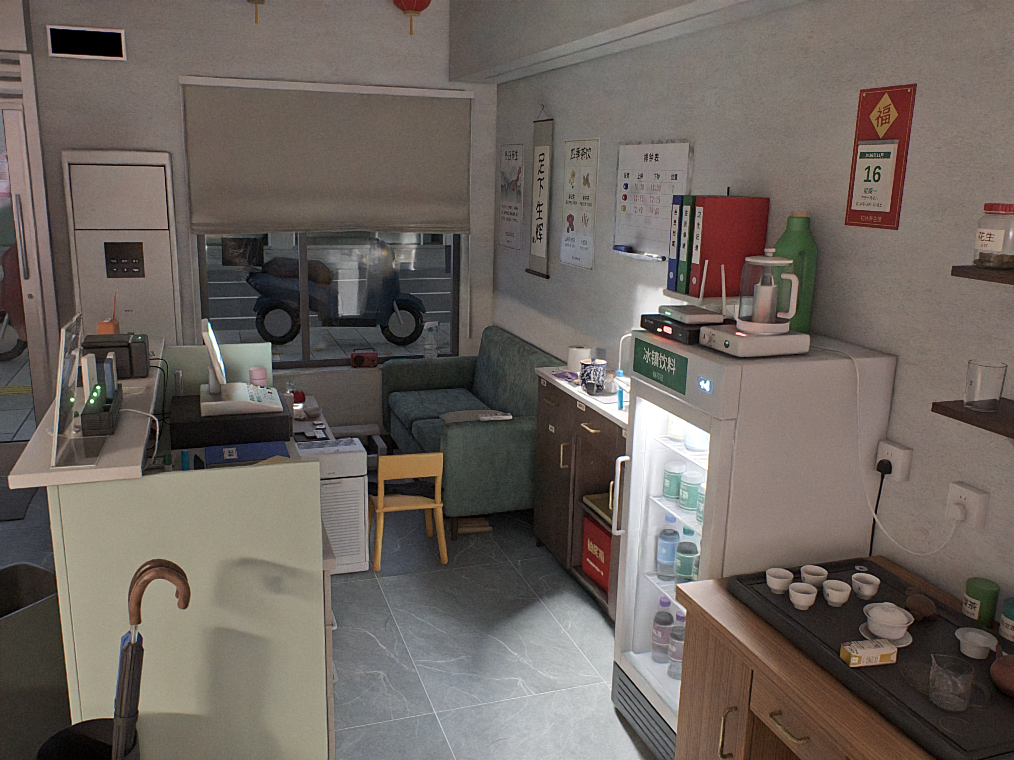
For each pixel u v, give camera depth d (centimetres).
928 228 216.4
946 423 214.5
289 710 218.4
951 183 209.1
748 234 275.0
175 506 197.6
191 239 482.6
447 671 303.7
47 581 262.0
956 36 205.4
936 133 212.5
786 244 247.3
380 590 360.7
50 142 450.0
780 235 271.9
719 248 272.7
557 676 302.3
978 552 207.5
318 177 493.9
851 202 240.9
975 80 201.1
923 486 222.5
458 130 512.8
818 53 250.8
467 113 512.0
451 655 313.8
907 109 220.2
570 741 267.9
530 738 268.9
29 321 471.9
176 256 451.6
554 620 339.9
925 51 214.3
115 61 450.9
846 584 201.4
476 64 456.6
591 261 404.0
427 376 526.1
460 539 412.3
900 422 228.8
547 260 456.6
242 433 298.0
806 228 247.3
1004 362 197.9
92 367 239.5
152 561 185.0
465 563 387.3
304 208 493.3
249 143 477.8
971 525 204.9
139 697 186.5
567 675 303.0
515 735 270.2
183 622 204.4
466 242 533.3
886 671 174.2
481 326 549.0
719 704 202.1
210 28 461.5
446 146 512.7
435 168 513.6
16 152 451.7
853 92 238.4
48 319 461.0
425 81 503.3
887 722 161.8
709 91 304.8
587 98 399.4
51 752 190.3
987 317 201.5
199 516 199.8
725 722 194.8
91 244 437.3
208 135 470.3
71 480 187.7
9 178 454.4
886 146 225.9
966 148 204.4
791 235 247.4
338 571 372.2
